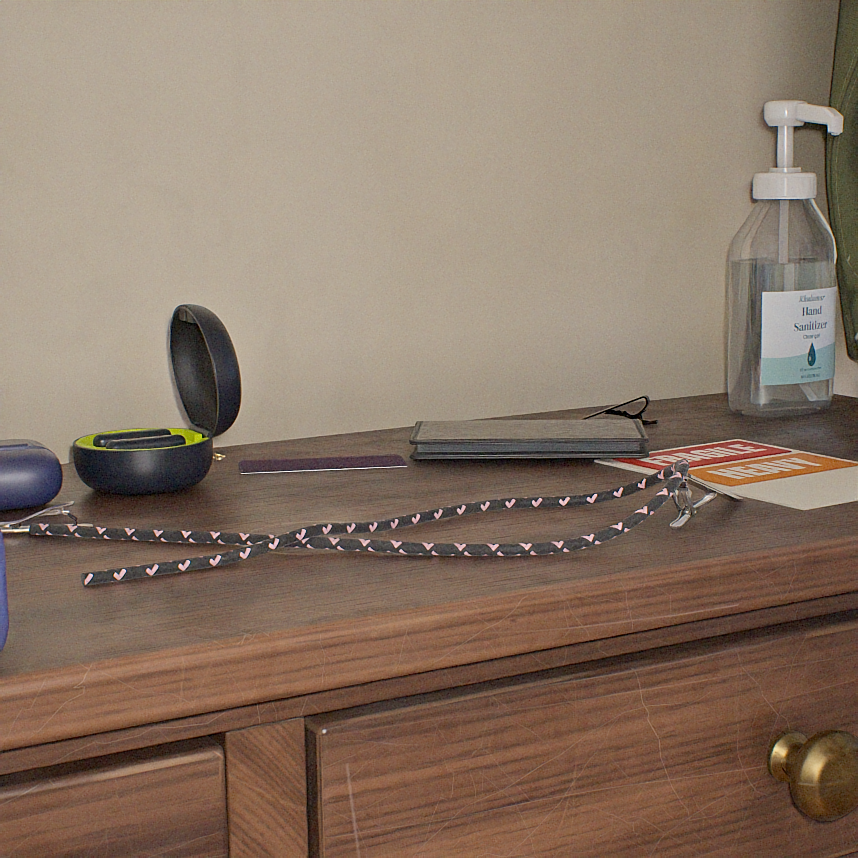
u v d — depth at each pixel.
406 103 0.892
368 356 0.901
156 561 0.615
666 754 0.624
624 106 0.960
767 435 0.853
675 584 0.594
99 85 0.811
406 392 0.916
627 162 0.966
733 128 0.999
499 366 0.942
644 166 0.972
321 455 0.818
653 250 0.983
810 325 0.904
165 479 0.723
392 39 0.883
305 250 0.875
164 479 0.723
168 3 0.822
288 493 0.730
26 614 0.548
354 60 0.874
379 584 0.578
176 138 0.833
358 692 0.563
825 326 0.912
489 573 0.590
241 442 0.872
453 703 0.576
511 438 0.786
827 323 0.913
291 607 0.551
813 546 0.627
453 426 0.823
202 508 0.703
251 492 0.734
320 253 0.879
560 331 0.959
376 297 0.899
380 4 0.877
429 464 0.791
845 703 0.665
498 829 0.591
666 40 0.968
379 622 0.539
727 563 0.606
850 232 0.989
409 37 0.888
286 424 0.883
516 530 0.654
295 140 0.864
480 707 0.580
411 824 0.573
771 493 0.709
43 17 0.794
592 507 0.693
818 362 0.911
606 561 0.604
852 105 0.965
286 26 0.853
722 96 0.992
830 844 0.671
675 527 0.649
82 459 0.728
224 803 0.538
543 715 0.594
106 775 0.517
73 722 0.492
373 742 0.561
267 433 0.878
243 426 0.871
